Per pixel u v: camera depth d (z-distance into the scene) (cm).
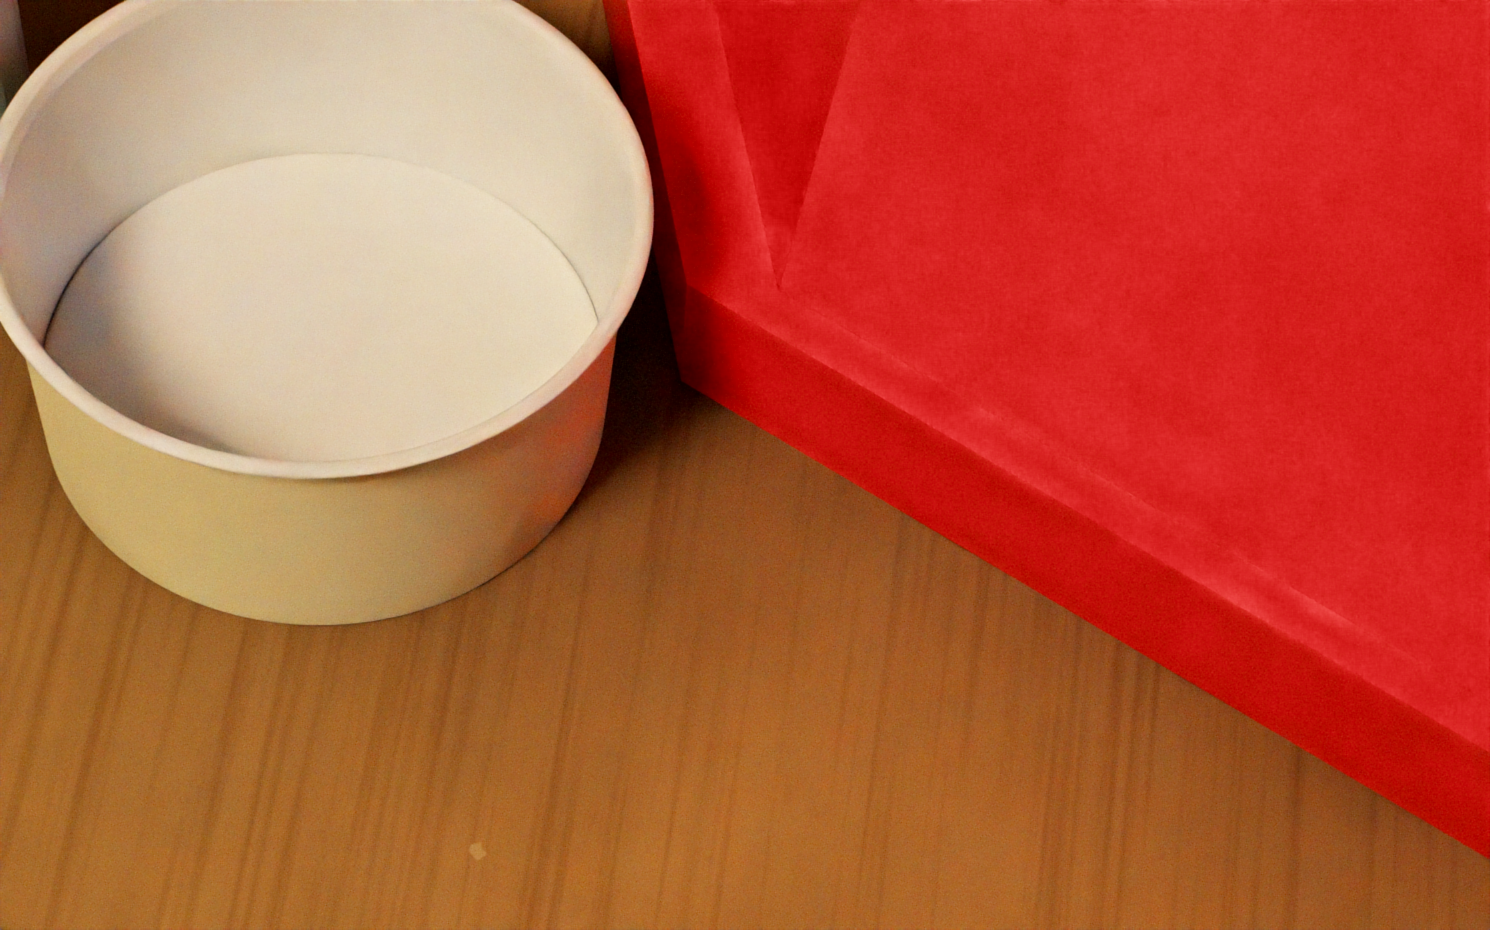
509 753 54.5
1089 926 53.4
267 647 55.2
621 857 53.7
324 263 58.0
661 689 55.1
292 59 57.7
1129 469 54.4
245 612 55.3
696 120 57.8
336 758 54.3
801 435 57.1
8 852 53.3
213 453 51.9
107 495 54.5
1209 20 50.8
